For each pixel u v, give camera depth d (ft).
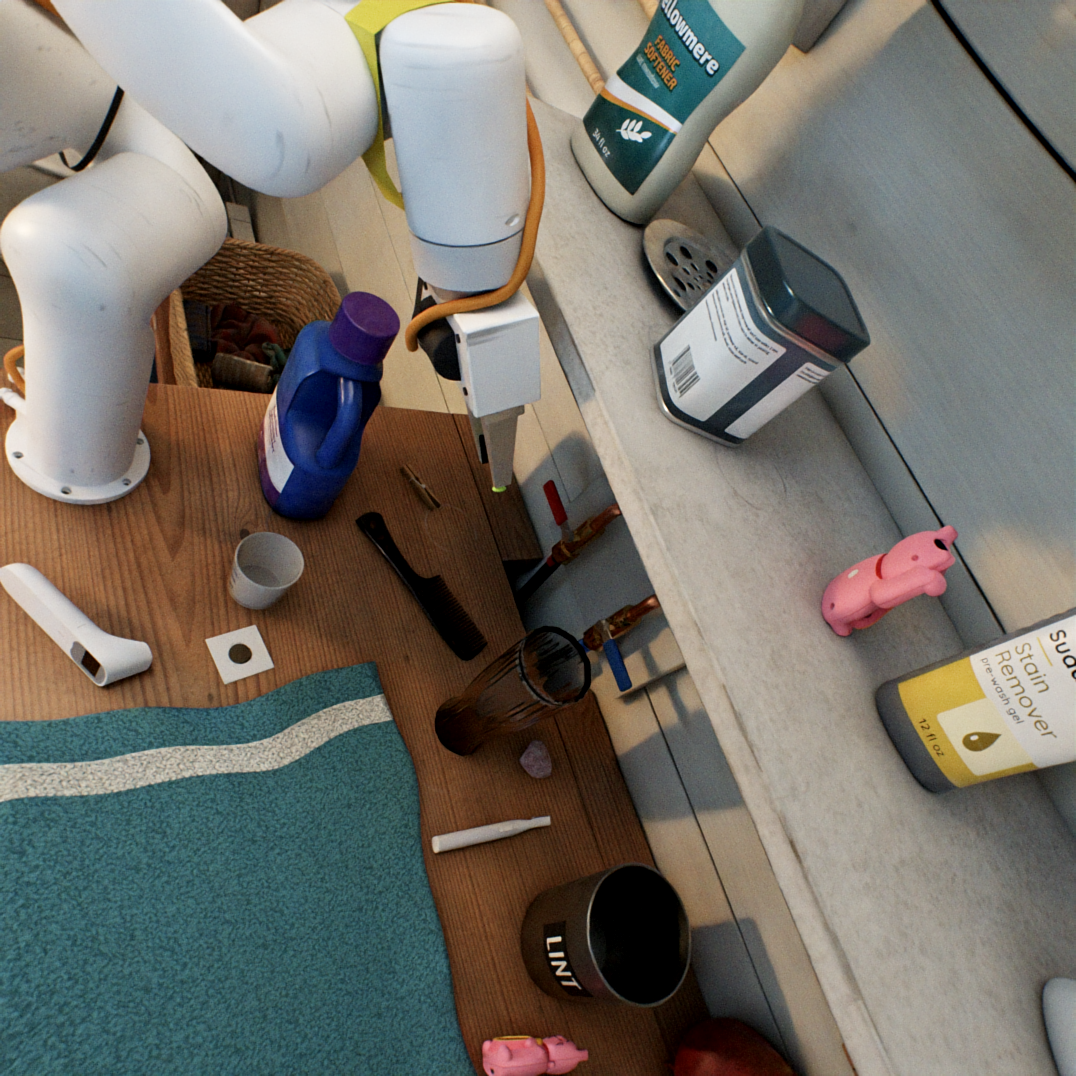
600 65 2.783
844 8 2.044
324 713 2.327
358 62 1.153
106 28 1.035
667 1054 2.404
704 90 1.672
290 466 2.397
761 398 1.529
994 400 1.770
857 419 2.058
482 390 1.511
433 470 3.145
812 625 1.488
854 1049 1.072
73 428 1.999
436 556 2.917
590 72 2.721
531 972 2.265
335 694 2.375
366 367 2.219
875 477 2.023
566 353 1.550
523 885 2.428
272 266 4.697
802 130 2.156
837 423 2.086
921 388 1.914
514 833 2.460
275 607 2.432
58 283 1.564
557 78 2.994
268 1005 1.850
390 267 4.400
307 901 2.029
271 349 4.554
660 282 1.795
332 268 5.132
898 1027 1.074
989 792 1.553
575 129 2.101
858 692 1.459
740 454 1.679
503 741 2.662
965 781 1.352
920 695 1.381
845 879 1.170
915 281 1.912
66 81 1.588
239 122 1.071
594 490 2.880
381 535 2.819
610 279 1.751
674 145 1.780
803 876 1.133
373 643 2.566
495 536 3.156
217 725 2.125
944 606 1.885
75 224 1.532
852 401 2.068
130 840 1.868
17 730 1.842
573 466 3.075
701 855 2.596
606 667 2.864
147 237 1.644
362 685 2.441
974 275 1.793
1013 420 1.738
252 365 4.284
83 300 1.596
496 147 1.198
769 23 1.552
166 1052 1.712
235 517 2.515
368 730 2.378
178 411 2.596
